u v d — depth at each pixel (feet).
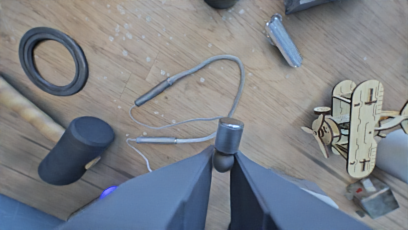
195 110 0.736
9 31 0.644
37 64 0.683
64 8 0.615
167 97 0.719
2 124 0.775
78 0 0.606
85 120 0.668
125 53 0.663
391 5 0.594
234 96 0.713
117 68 0.683
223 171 0.246
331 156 0.800
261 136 0.772
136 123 0.762
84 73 0.670
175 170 0.175
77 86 0.687
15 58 0.677
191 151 0.805
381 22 0.612
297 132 0.762
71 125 0.610
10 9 0.619
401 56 0.649
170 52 0.659
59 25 0.634
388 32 0.623
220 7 0.579
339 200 0.887
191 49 0.654
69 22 0.630
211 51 0.655
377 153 0.766
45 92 0.721
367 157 0.584
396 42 0.633
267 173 0.187
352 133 0.555
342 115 0.668
